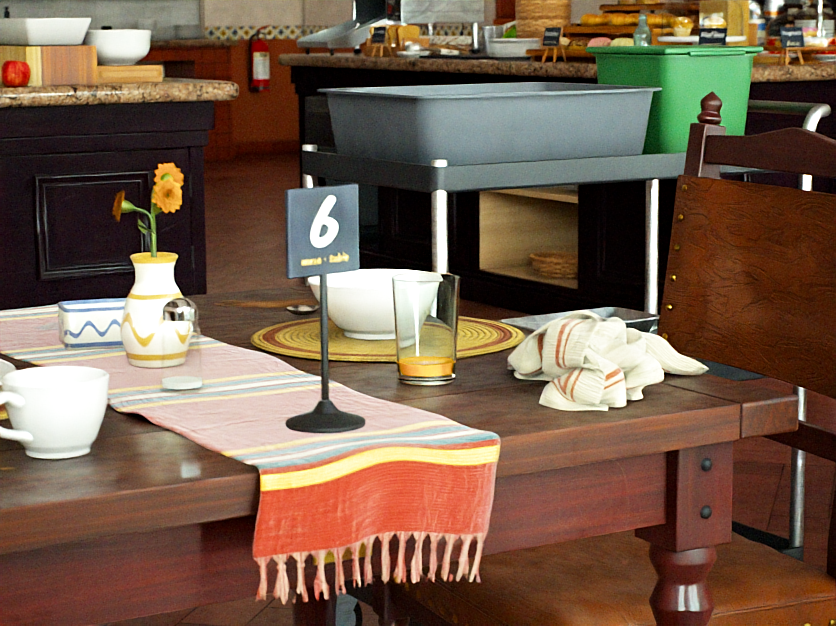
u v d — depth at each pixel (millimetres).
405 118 2983
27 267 5020
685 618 1802
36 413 1520
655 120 3276
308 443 1585
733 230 2433
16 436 1523
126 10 14556
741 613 2113
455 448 1577
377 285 2153
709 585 2155
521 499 1695
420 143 2962
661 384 1828
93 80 5101
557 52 6881
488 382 1845
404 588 2330
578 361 1702
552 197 6926
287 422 1647
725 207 2449
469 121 2969
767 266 2370
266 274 8224
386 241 7981
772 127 6242
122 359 1979
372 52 7846
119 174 5102
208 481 1472
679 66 3237
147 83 5079
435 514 1569
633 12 7233
